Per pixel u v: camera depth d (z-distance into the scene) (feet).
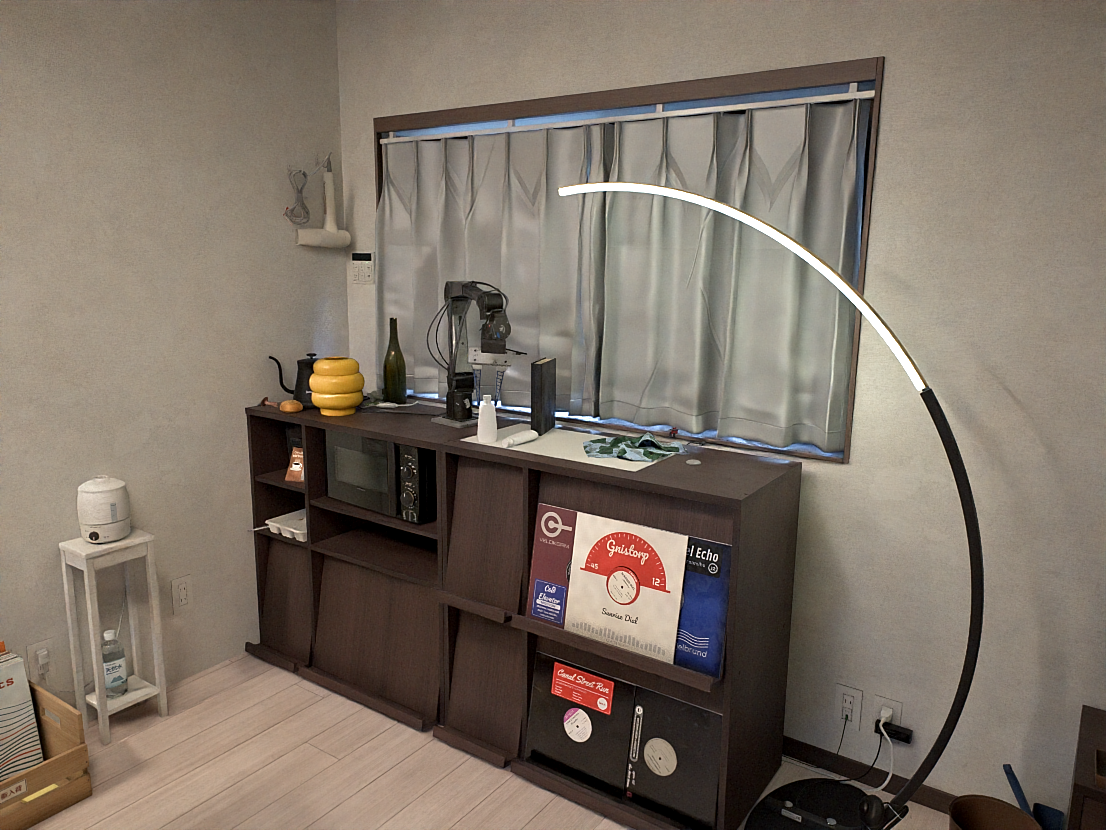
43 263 7.448
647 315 7.902
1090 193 5.838
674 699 6.750
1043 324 6.117
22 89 7.157
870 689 7.289
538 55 8.236
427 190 9.437
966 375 6.461
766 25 6.926
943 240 6.409
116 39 7.741
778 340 7.157
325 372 8.748
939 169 6.351
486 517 7.597
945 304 6.469
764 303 7.325
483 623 7.904
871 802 6.440
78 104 7.535
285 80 9.272
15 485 7.479
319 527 9.106
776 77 6.910
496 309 7.459
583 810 7.034
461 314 8.521
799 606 7.547
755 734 6.932
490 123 8.847
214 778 7.424
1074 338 6.021
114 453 8.179
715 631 6.301
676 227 7.803
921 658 6.995
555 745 7.377
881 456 6.924
